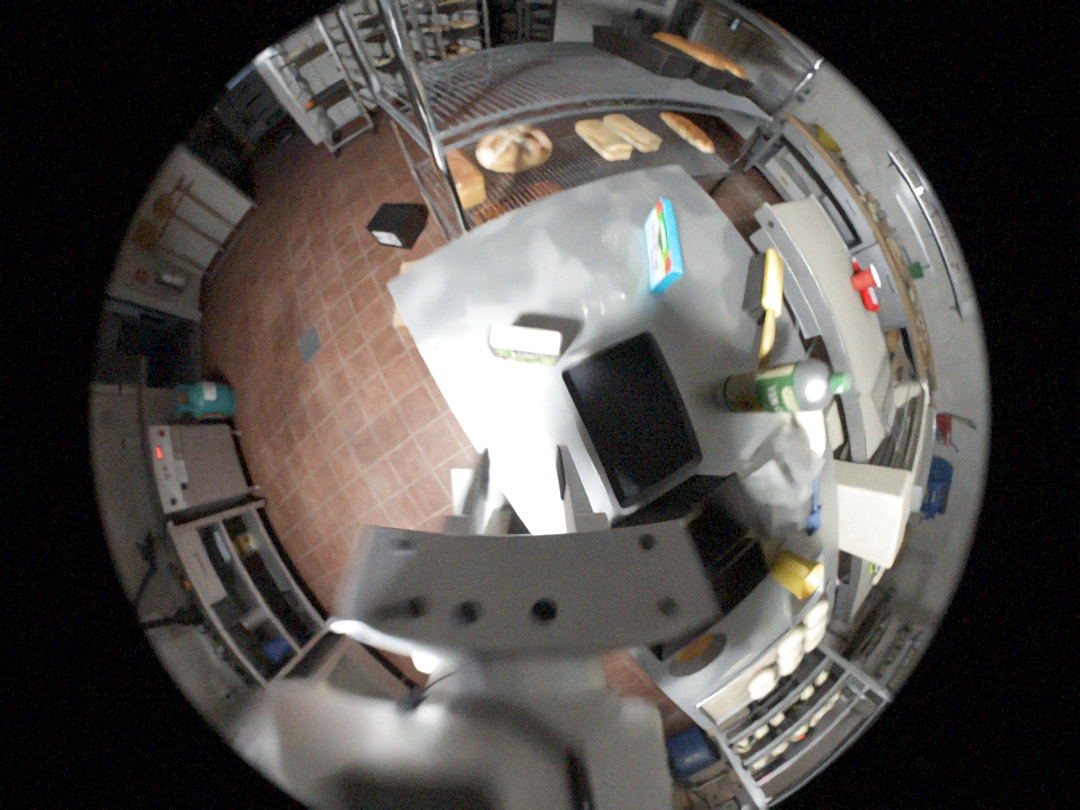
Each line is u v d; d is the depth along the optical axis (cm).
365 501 121.5
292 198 119.0
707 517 35.5
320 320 121.0
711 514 35.4
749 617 37.9
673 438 35.1
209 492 69.9
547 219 36.9
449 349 36.3
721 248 38.0
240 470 104.6
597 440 34.4
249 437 118.1
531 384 36.7
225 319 116.5
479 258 36.5
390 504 122.0
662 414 34.8
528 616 6.5
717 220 38.1
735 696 37.7
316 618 101.2
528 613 6.6
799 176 100.9
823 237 37.7
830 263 37.6
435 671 30.4
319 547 119.8
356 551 120.9
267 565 100.2
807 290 40.8
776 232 39.6
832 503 38.9
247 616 55.8
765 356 30.8
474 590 7.1
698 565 7.6
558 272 36.9
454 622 6.2
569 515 12.9
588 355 32.9
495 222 36.7
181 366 111.4
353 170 121.4
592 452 32.8
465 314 36.4
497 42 126.6
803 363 20.2
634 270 37.3
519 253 36.7
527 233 36.8
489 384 36.5
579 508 12.1
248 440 118.0
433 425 123.1
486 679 5.1
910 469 20.5
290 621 94.7
